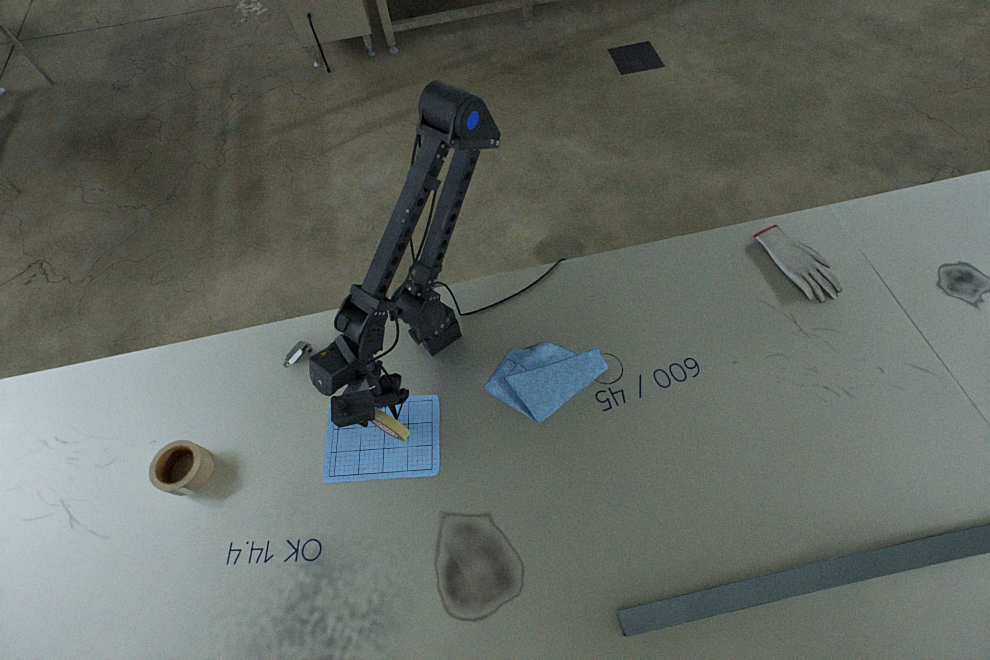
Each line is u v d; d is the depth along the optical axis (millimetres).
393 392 979
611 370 1117
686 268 1231
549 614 900
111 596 967
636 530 957
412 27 2978
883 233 1239
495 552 956
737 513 958
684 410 1062
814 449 1005
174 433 1118
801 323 1139
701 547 935
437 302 1023
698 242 1265
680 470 1004
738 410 1054
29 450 1123
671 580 912
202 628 929
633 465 1015
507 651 878
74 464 1100
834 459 993
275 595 947
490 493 1009
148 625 938
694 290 1200
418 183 832
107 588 974
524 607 909
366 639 902
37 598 975
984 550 867
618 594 908
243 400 1145
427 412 1097
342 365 899
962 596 871
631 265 1246
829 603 878
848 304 1153
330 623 918
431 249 979
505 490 1010
